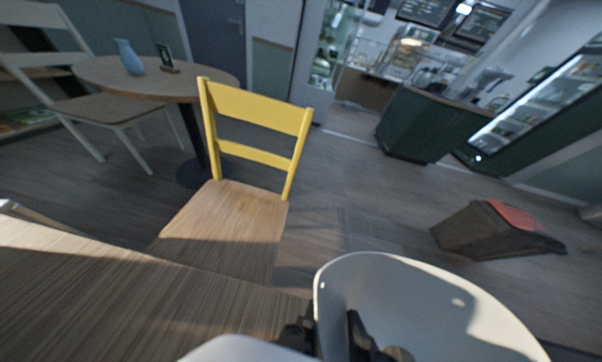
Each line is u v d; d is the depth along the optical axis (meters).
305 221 1.085
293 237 0.977
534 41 2.604
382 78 3.072
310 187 1.358
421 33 2.741
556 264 1.324
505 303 0.963
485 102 3.077
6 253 0.163
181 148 1.332
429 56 4.730
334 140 2.201
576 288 1.177
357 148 2.173
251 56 1.824
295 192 1.272
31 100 1.190
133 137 1.331
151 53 1.944
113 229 0.793
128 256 0.183
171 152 1.298
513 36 1.328
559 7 2.424
